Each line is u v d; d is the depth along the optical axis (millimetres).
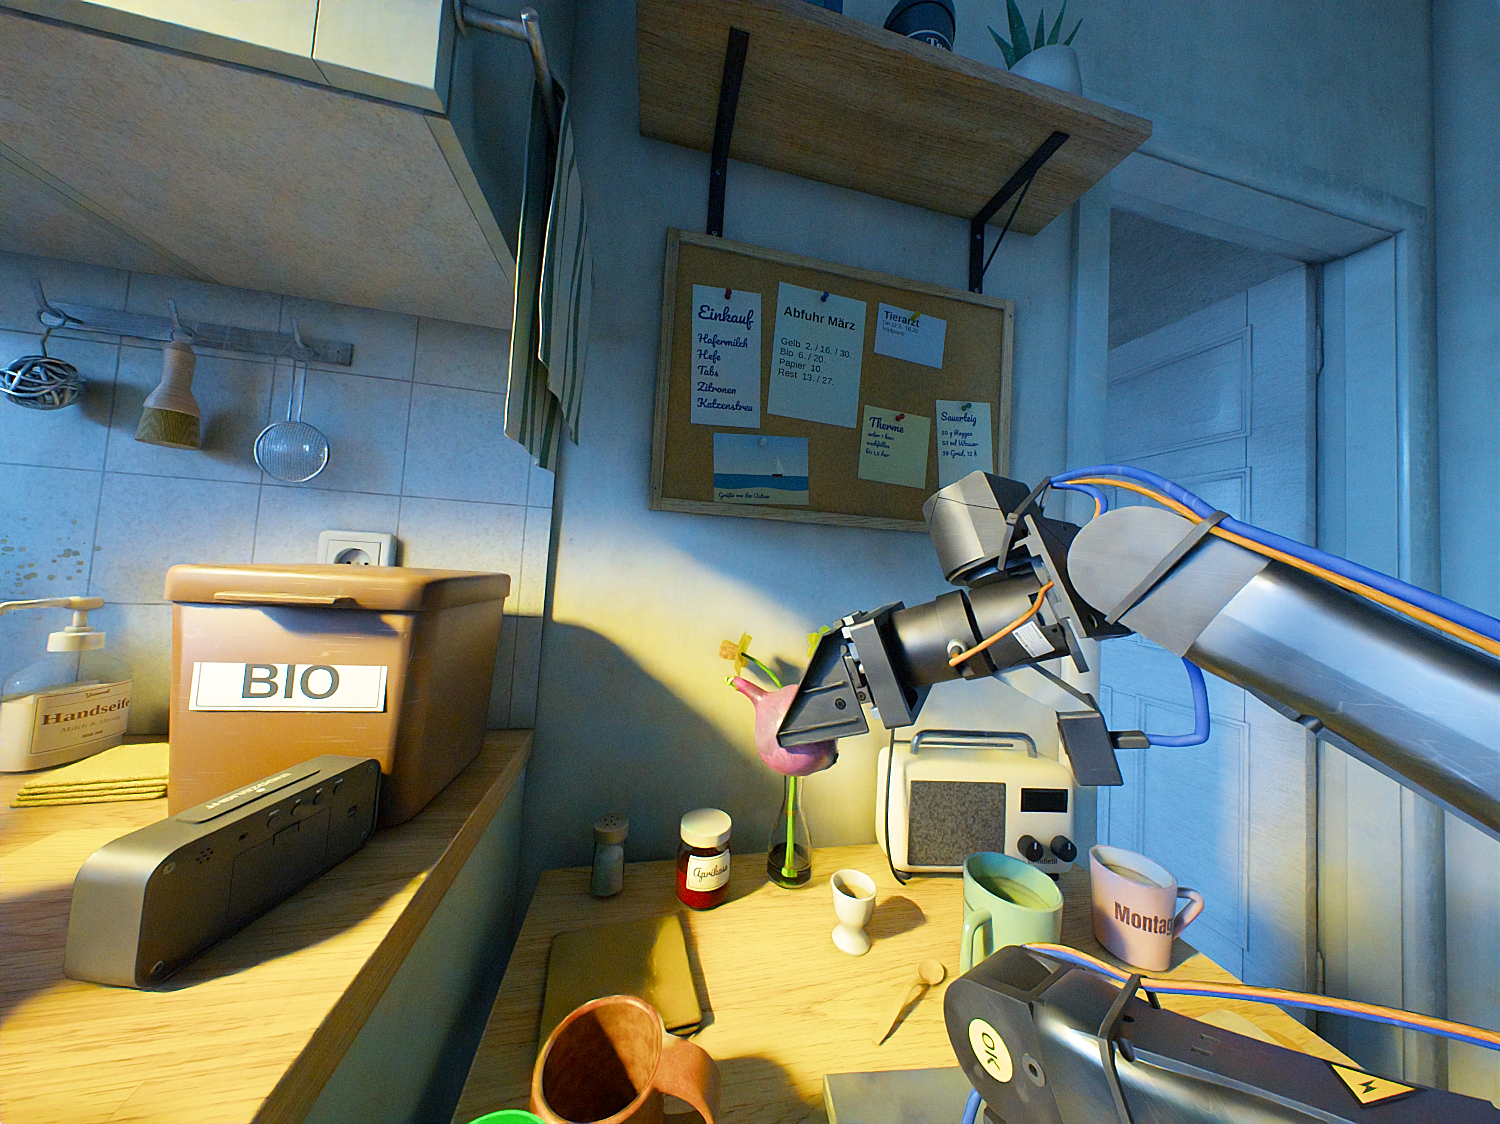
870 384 729
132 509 522
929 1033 400
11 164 384
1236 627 192
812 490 701
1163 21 907
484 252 460
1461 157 1045
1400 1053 954
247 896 271
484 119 377
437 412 593
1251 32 961
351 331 575
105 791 387
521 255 370
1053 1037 238
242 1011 222
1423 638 160
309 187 389
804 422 702
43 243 488
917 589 745
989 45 814
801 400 701
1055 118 610
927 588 749
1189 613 212
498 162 412
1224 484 1288
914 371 747
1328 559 171
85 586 510
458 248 456
